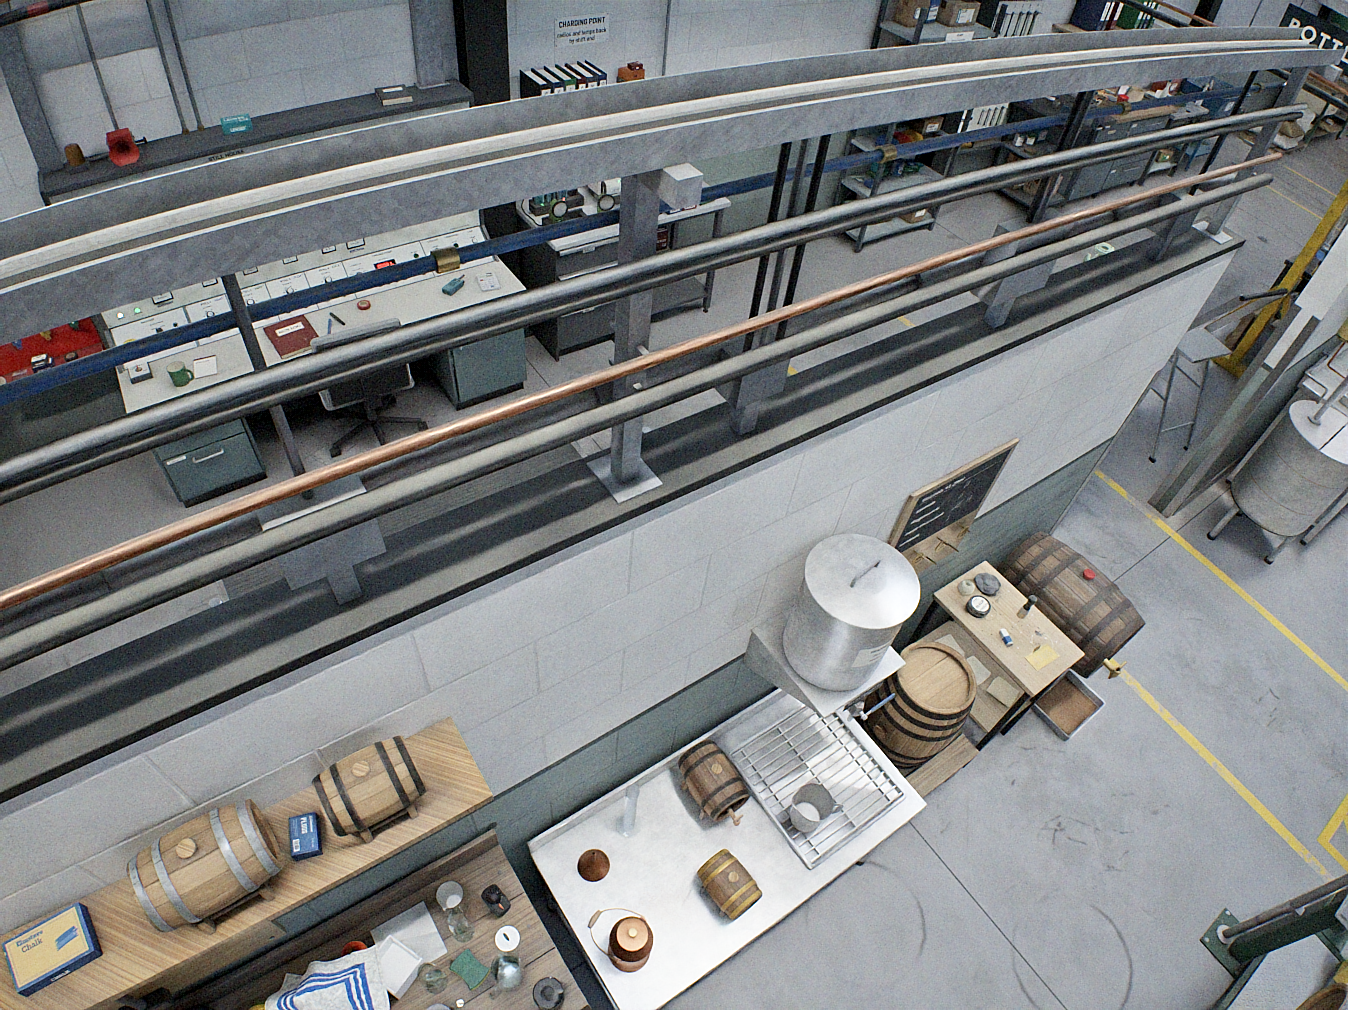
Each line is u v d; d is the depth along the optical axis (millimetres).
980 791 3351
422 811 1453
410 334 949
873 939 2912
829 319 1619
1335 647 4056
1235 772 3501
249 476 3989
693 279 5462
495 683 1611
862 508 2129
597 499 1459
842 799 2593
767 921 2322
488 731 1740
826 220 1256
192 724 1152
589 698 1934
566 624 1616
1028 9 5927
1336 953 2899
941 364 1844
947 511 2514
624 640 1827
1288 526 4098
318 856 1375
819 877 2423
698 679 2292
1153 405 5326
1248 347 5518
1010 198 7246
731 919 2317
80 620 907
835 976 2813
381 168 878
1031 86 1283
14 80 2682
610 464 1514
